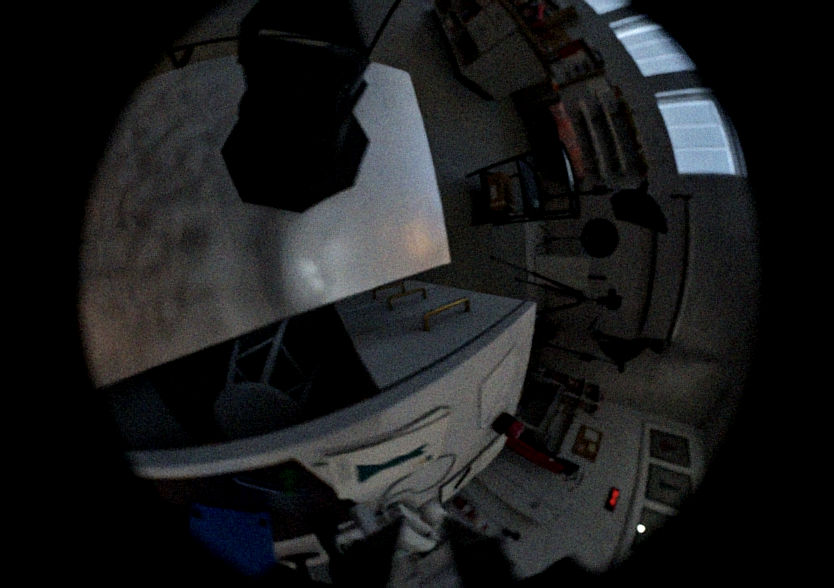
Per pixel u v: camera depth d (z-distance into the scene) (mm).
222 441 341
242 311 145
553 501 690
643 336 1296
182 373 281
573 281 1816
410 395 179
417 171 273
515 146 1824
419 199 282
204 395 345
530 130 2237
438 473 252
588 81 926
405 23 613
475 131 1291
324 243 204
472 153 1278
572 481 871
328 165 176
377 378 213
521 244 1934
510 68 832
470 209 1301
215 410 182
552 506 632
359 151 202
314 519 81
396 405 166
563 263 1899
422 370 232
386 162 238
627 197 848
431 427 197
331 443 120
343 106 118
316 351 743
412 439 179
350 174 202
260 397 271
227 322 131
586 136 1494
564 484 891
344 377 836
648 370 1191
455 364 228
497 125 1539
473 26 566
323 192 185
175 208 70
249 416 244
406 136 250
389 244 260
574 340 2503
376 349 289
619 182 1361
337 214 209
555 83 1339
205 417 316
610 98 831
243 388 245
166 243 68
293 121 84
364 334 351
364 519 110
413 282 850
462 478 315
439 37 872
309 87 66
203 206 98
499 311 383
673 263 852
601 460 901
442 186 1111
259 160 108
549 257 2060
